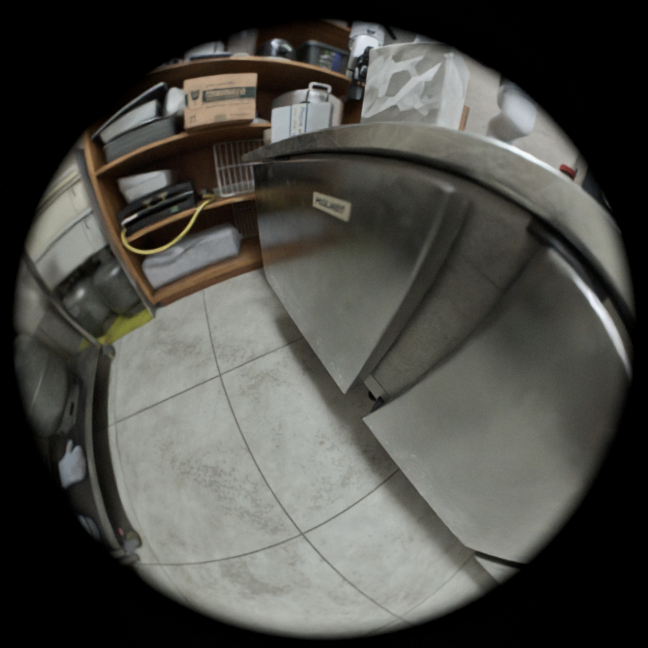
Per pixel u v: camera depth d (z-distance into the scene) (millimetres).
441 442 145
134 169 348
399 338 248
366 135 112
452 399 121
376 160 141
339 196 141
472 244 111
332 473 444
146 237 681
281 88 377
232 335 737
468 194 90
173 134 258
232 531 267
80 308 386
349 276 186
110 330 635
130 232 433
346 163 112
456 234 108
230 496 350
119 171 240
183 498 295
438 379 130
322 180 147
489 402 88
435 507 183
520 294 55
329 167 129
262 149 299
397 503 371
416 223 95
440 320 176
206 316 793
